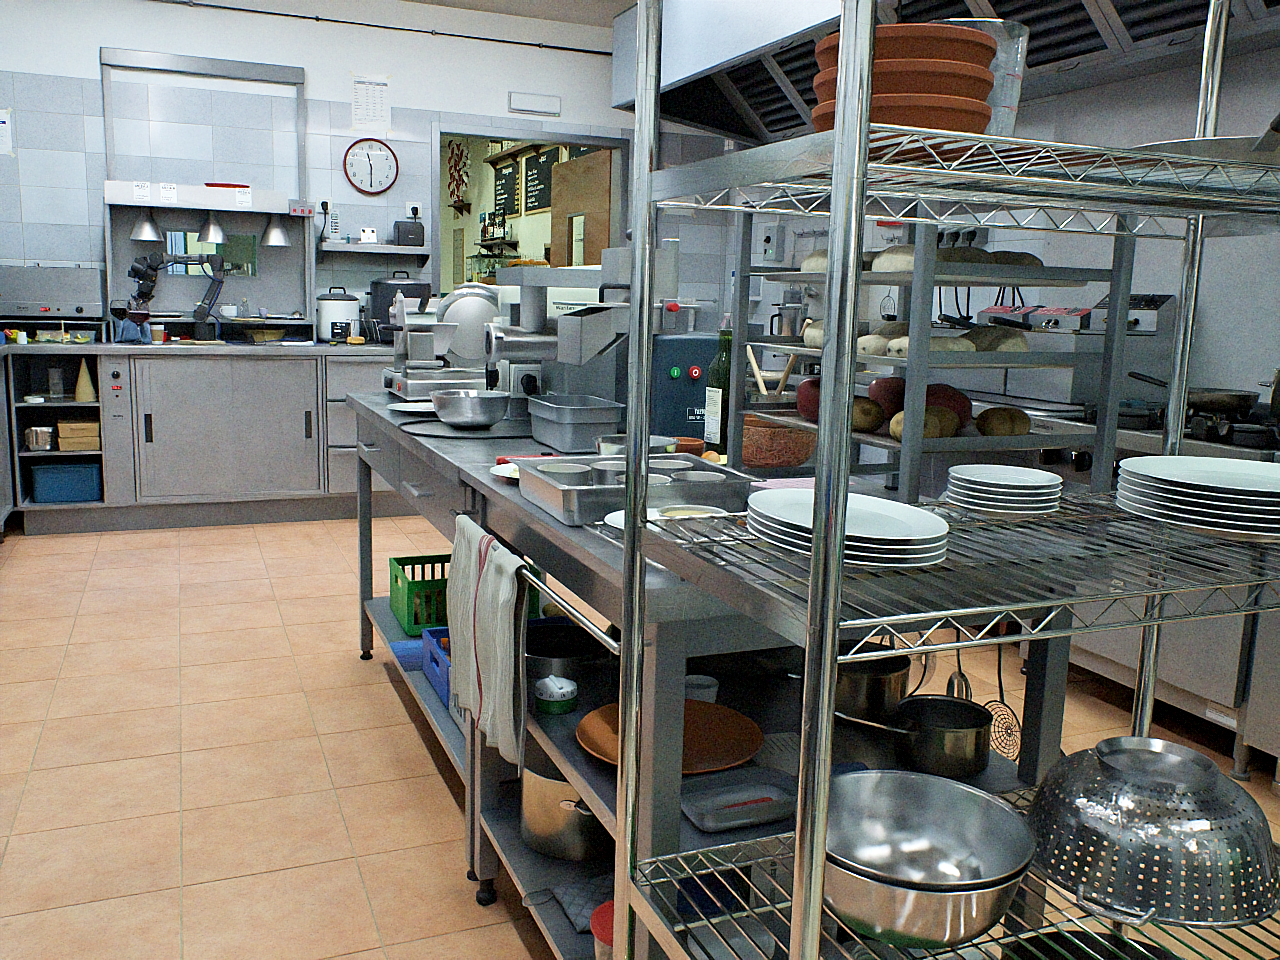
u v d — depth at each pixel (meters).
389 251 5.875
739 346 1.751
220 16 5.588
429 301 3.264
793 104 5.489
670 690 1.286
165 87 5.543
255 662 3.482
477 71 6.132
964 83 0.866
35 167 5.380
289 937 2.017
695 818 1.375
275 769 2.716
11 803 2.501
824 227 5.857
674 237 6.757
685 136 6.677
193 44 5.561
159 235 5.451
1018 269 1.383
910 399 1.337
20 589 4.224
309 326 5.893
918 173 0.772
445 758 2.808
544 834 1.936
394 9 5.908
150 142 5.557
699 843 1.361
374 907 2.123
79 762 2.724
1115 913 1.157
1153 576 1.464
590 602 1.497
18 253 5.411
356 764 2.758
